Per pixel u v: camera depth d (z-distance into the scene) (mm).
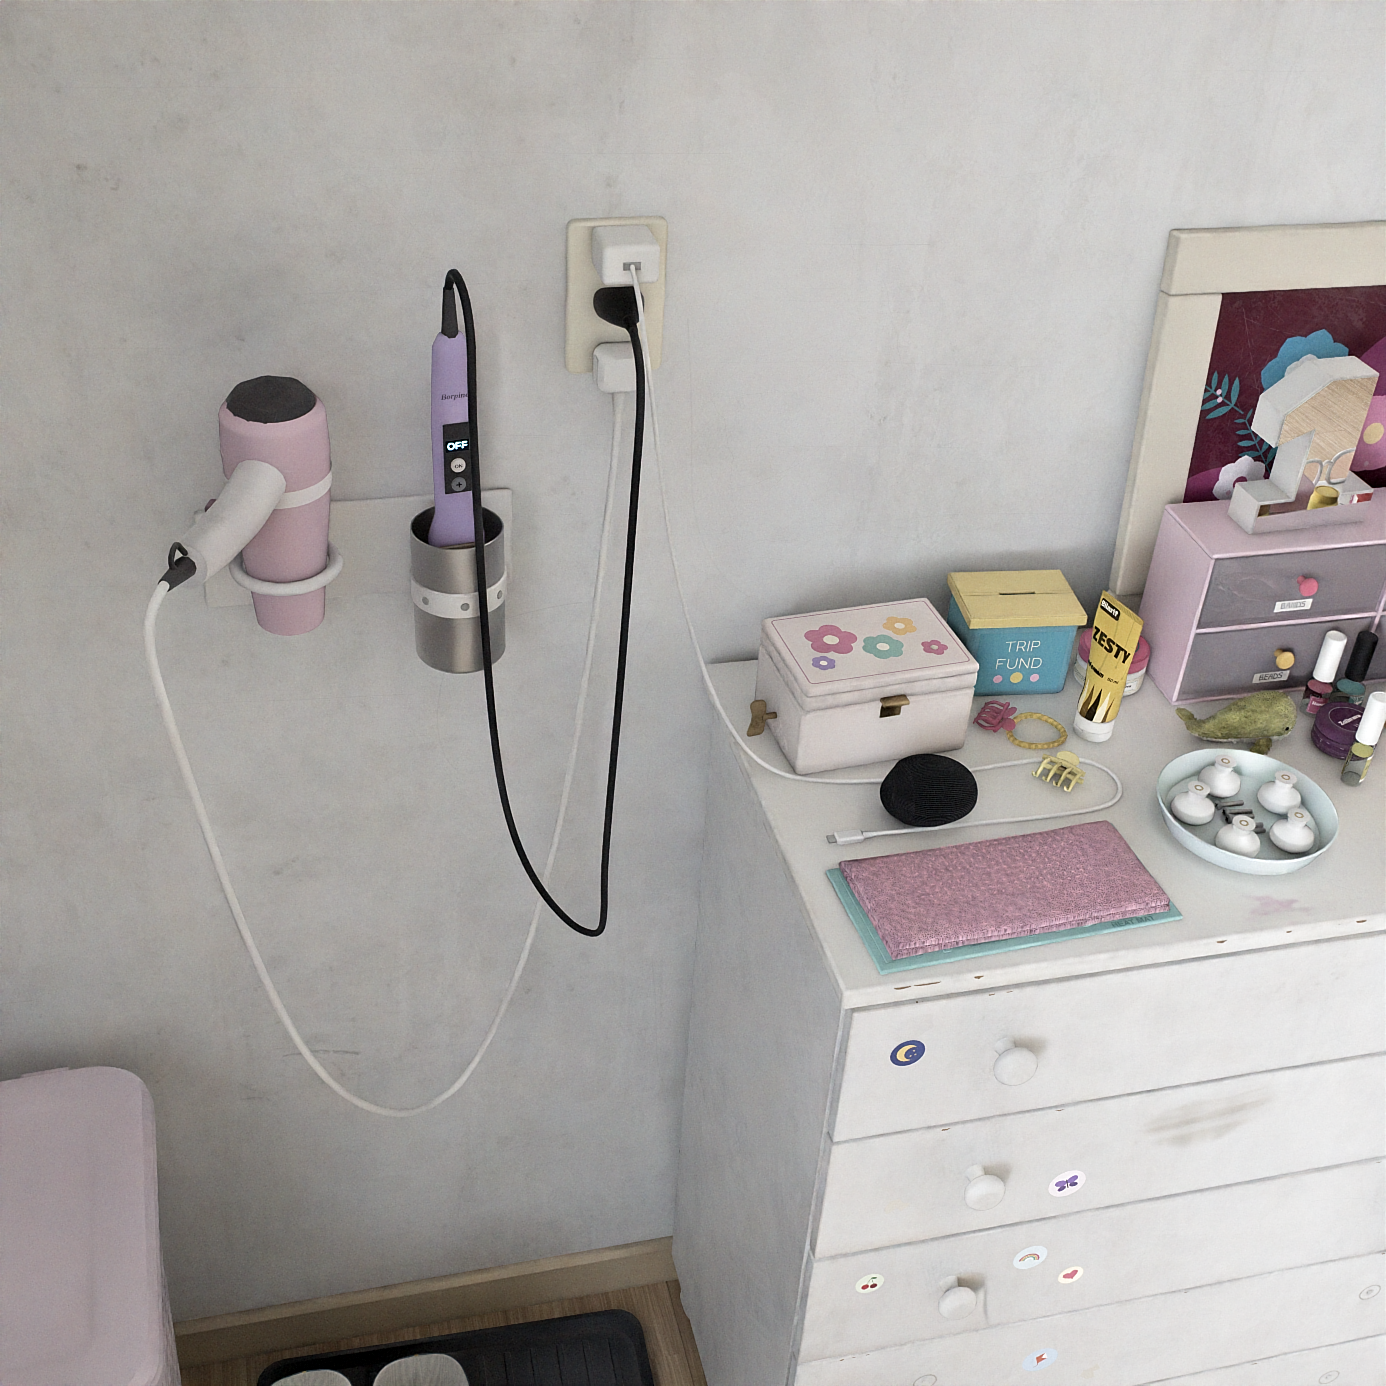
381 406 1277
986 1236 1395
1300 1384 1689
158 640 1348
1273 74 1294
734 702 1425
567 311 1261
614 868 1613
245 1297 1855
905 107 1239
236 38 1101
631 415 1333
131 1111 1448
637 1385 1893
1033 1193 1375
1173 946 1214
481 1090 1751
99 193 1137
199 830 1468
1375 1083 1402
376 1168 1783
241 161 1147
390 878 1553
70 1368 1249
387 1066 1696
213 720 1405
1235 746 1413
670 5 1155
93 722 1378
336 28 1112
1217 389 1426
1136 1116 1347
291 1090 1683
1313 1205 1493
